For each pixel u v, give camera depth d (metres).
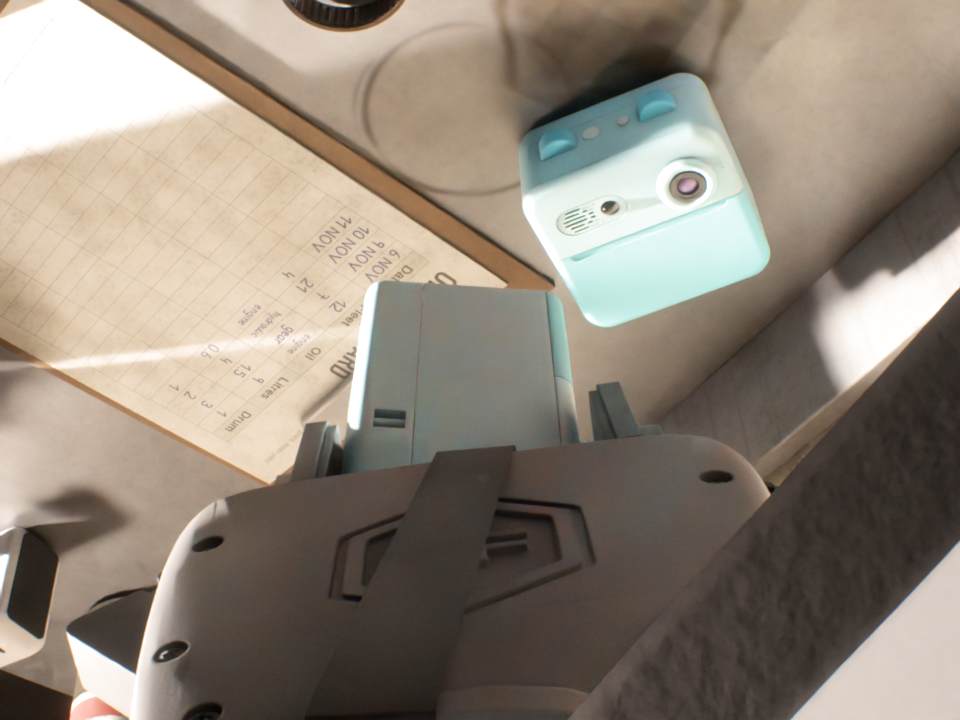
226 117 0.608
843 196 0.659
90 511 0.814
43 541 0.835
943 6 0.579
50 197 0.635
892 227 0.661
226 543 0.209
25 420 0.754
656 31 0.588
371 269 0.677
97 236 0.654
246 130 0.614
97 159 0.620
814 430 0.664
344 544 0.203
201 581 0.197
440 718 0.132
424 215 0.656
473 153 0.634
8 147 0.612
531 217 0.596
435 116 0.618
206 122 0.609
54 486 0.796
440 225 0.661
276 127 0.615
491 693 0.135
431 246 0.668
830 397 0.650
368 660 0.145
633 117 0.591
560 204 0.591
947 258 0.615
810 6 0.580
